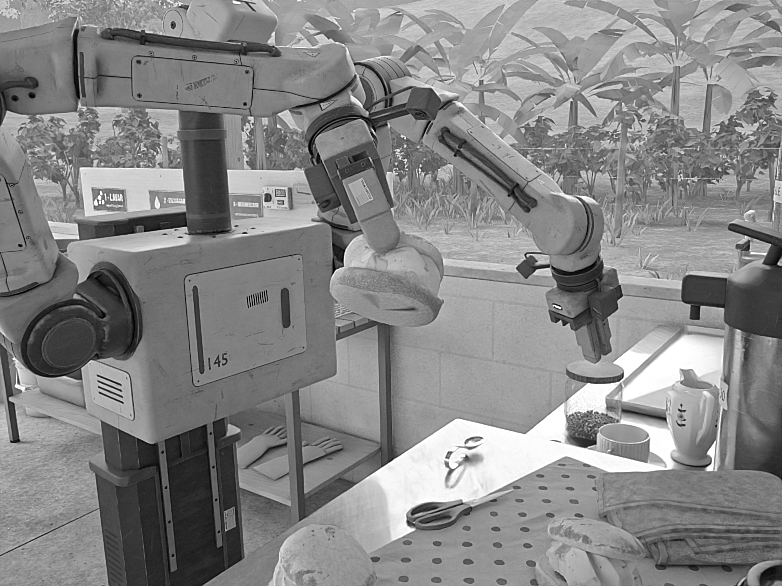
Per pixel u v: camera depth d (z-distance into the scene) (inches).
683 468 45.13
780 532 28.97
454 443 40.27
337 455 100.30
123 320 33.37
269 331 39.91
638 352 68.39
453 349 95.22
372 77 38.73
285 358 41.15
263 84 27.30
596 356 40.26
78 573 89.16
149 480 43.97
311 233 41.46
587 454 38.52
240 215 111.85
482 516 32.52
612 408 54.99
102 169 130.49
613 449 43.34
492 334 91.35
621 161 359.96
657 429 51.00
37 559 92.33
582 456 38.31
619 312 81.25
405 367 100.44
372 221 24.04
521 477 36.06
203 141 37.71
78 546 95.07
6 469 117.80
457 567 28.77
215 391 37.69
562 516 32.35
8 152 27.33
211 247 36.39
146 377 34.55
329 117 26.62
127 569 44.48
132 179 125.97
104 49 25.25
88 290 34.64
